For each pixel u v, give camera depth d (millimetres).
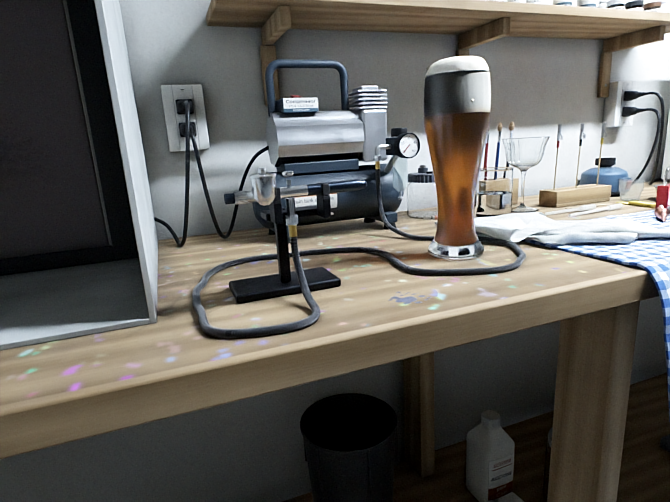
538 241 661
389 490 910
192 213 886
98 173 657
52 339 407
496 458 989
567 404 644
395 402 1172
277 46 878
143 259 421
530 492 1056
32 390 323
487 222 691
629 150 1287
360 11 787
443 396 1229
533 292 462
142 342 395
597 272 515
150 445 956
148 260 455
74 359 369
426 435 1097
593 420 606
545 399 1383
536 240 649
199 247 773
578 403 625
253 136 897
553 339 1339
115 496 952
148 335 409
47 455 884
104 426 323
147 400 330
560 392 653
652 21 989
